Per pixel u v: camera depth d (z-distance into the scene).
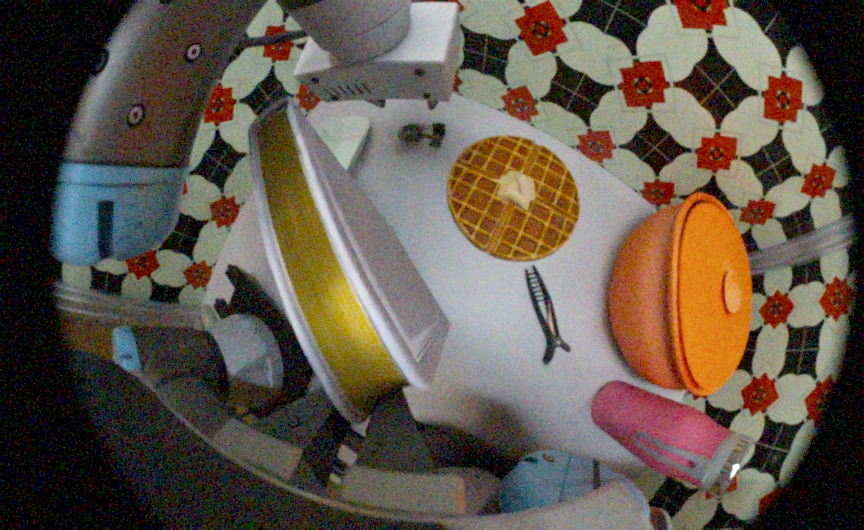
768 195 0.092
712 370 0.109
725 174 0.142
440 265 0.273
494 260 0.273
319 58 0.103
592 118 0.239
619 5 0.091
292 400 0.212
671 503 0.089
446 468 0.195
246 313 0.234
